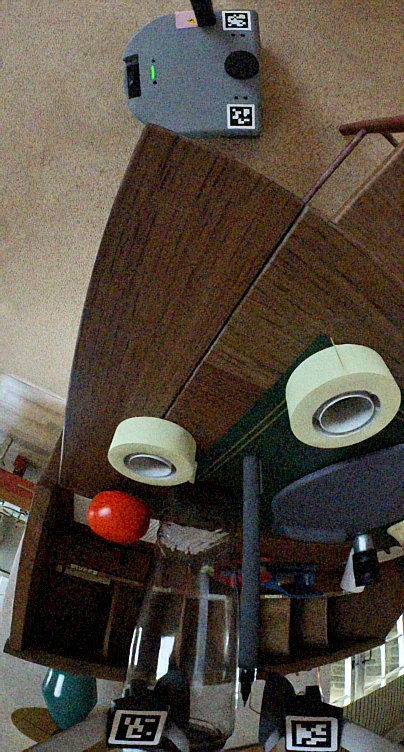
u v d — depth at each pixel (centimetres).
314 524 26.5
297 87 44.8
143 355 12.8
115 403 15.5
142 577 43.2
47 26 26.8
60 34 30.5
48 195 69.1
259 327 11.3
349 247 8.6
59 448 28.9
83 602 45.7
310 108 48.6
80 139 57.4
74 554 40.4
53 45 33.0
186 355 12.6
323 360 11.2
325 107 47.5
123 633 44.2
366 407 12.1
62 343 111.6
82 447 19.5
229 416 15.4
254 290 10.2
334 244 8.6
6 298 96.6
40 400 141.7
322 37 31.6
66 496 28.7
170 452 15.0
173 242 9.1
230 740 29.0
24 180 64.6
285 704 5.3
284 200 7.8
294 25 30.3
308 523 26.2
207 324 11.4
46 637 31.7
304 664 35.4
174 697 5.8
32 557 23.2
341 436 12.9
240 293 10.3
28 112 48.5
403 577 50.2
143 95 40.1
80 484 25.0
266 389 13.7
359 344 11.4
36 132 53.8
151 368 13.4
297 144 56.6
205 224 8.6
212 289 10.3
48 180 65.6
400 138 48.1
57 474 26.9
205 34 28.8
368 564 28.7
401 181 27.3
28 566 23.0
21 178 63.9
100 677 23.5
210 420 15.8
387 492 20.7
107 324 11.8
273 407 14.5
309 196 52.7
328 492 20.4
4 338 111.9
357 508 23.2
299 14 27.1
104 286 10.5
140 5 26.9
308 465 18.6
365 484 19.4
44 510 24.0
